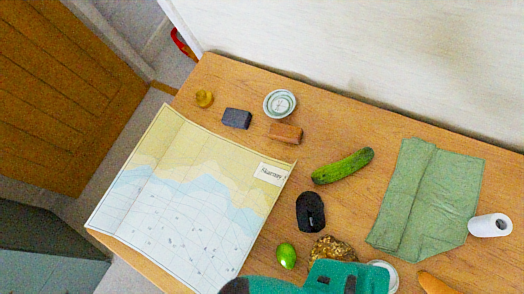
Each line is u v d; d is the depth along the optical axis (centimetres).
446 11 56.3
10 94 155.7
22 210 182.7
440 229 75.9
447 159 81.1
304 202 83.5
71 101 182.6
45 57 163.2
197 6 97.9
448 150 82.0
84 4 174.2
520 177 75.4
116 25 205.1
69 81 177.8
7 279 134.9
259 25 89.8
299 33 83.7
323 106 96.4
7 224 153.1
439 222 76.4
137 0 210.7
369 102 96.2
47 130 176.8
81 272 167.8
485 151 79.6
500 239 72.0
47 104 172.0
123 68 203.8
